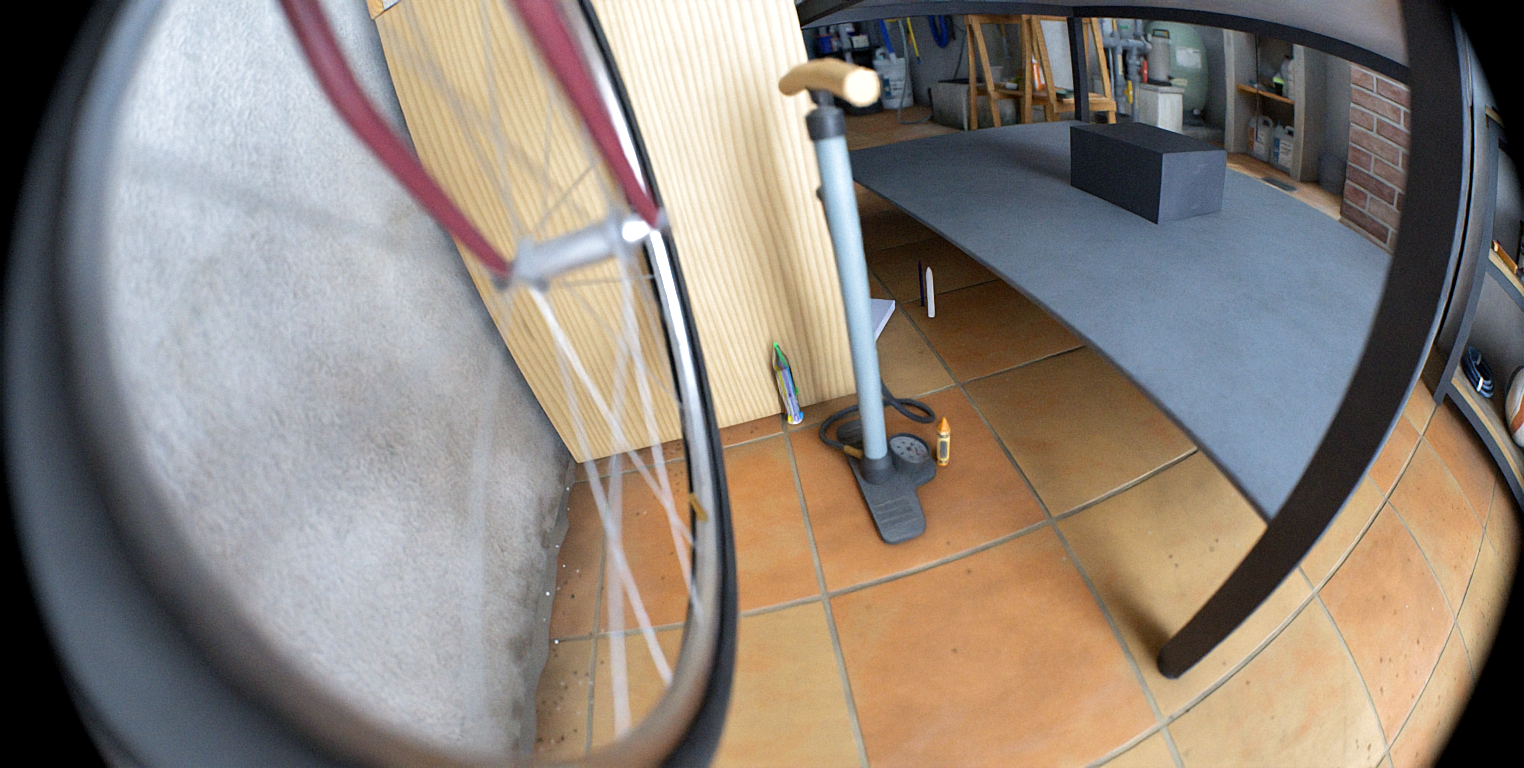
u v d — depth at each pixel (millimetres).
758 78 564
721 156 619
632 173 240
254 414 249
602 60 424
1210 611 278
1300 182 1302
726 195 651
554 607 625
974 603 508
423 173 192
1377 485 314
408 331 509
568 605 626
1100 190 810
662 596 617
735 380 828
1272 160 1488
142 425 120
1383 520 269
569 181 604
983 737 374
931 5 1209
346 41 364
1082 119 1483
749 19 516
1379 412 111
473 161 559
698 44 527
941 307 1046
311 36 99
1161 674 345
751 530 683
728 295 738
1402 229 74
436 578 441
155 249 136
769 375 831
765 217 677
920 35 3295
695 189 640
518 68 502
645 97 558
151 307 136
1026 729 364
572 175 600
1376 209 539
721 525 500
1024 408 742
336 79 122
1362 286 377
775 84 571
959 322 984
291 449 288
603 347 758
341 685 246
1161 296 516
